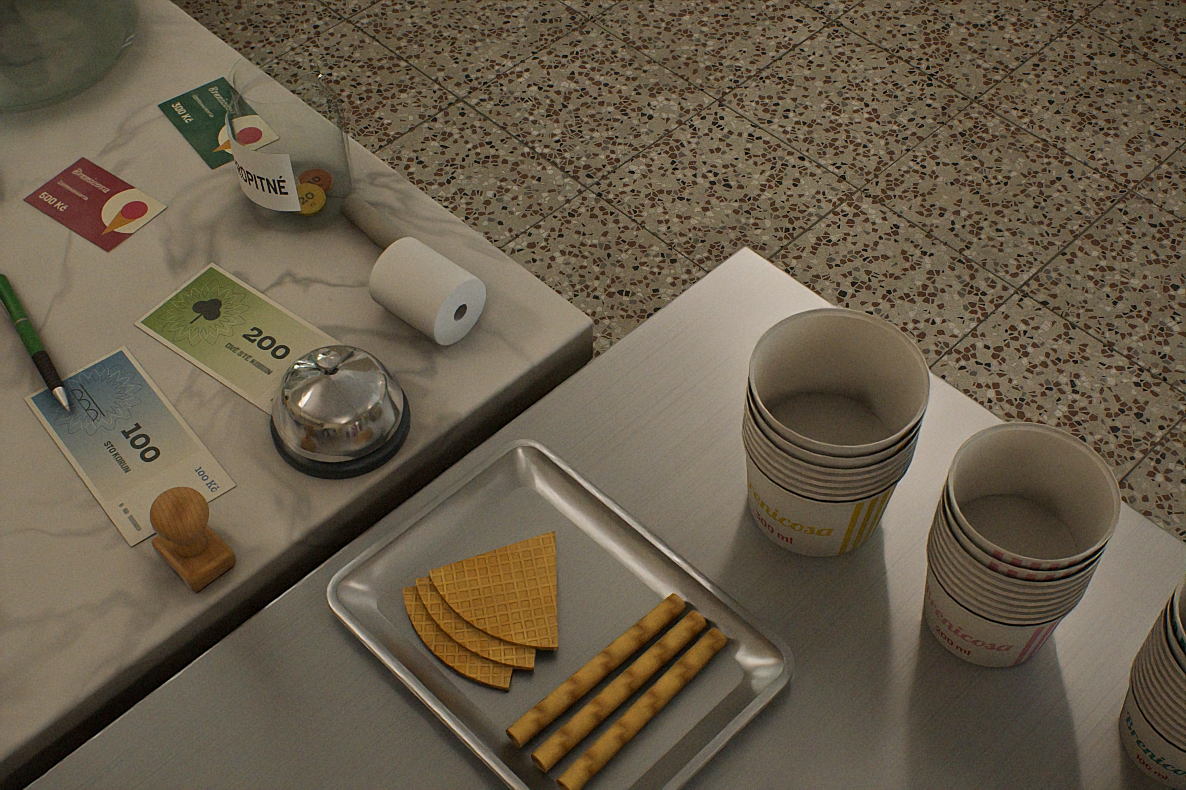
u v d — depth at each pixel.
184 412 0.918
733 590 0.839
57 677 0.804
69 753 0.820
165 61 1.129
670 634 0.805
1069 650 0.815
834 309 0.816
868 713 0.791
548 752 0.762
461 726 0.770
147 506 0.873
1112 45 2.567
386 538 0.842
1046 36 2.582
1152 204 2.323
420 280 0.925
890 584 0.841
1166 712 0.720
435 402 0.923
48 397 0.924
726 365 0.942
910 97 2.481
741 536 0.861
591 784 0.764
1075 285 2.215
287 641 0.818
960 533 0.734
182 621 0.827
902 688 0.800
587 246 2.265
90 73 1.120
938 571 0.773
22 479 0.886
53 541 0.859
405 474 0.906
